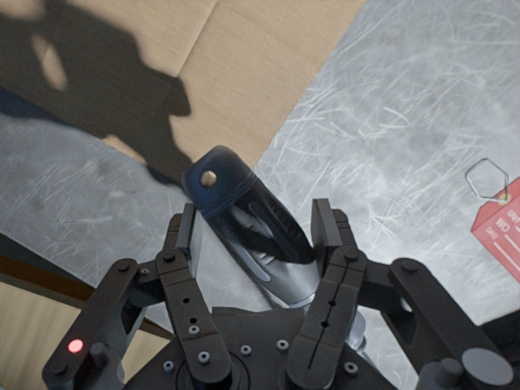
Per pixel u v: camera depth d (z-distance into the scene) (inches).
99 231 11.27
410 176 10.61
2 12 8.77
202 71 9.29
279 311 5.18
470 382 4.04
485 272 11.86
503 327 12.72
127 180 10.64
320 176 10.60
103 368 5.13
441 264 11.74
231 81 9.38
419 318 4.83
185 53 9.13
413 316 5.61
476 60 9.42
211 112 9.68
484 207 10.95
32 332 14.75
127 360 15.32
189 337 4.71
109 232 11.28
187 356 4.40
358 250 5.77
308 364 4.10
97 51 9.11
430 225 11.21
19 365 15.41
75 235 11.32
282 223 6.79
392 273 5.36
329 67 9.48
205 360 4.26
